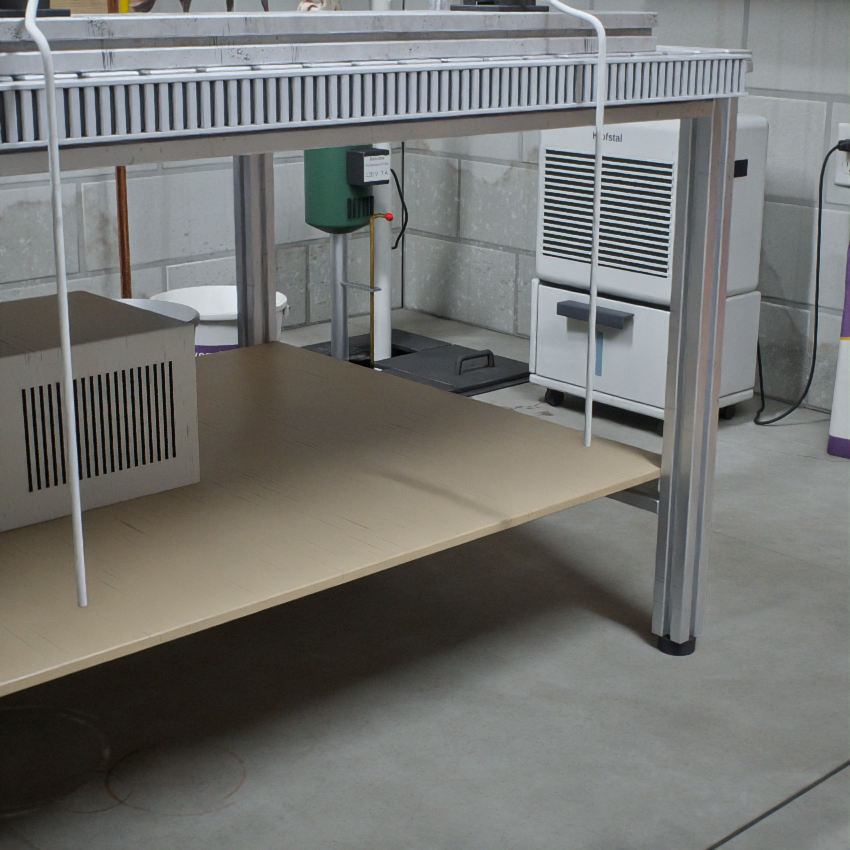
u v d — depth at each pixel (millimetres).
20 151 1060
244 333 2355
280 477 1712
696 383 1688
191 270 3259
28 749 1562
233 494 1653
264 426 1908
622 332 2663
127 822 1427
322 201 2999
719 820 1439
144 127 1082
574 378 2774
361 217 3022
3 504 1525
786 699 1687
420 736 1600
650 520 2255
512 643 1829
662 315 2586
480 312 3508
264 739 1590
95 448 1586
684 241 1662
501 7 1387
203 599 1370
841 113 2684
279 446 1826
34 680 1220
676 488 1753
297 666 1762
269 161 2279
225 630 1859
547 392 2857
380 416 1957
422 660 1781
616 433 2693
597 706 1669
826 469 2500
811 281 2802
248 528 1550
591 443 1848
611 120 1487
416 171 3581
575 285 2733
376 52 1265
